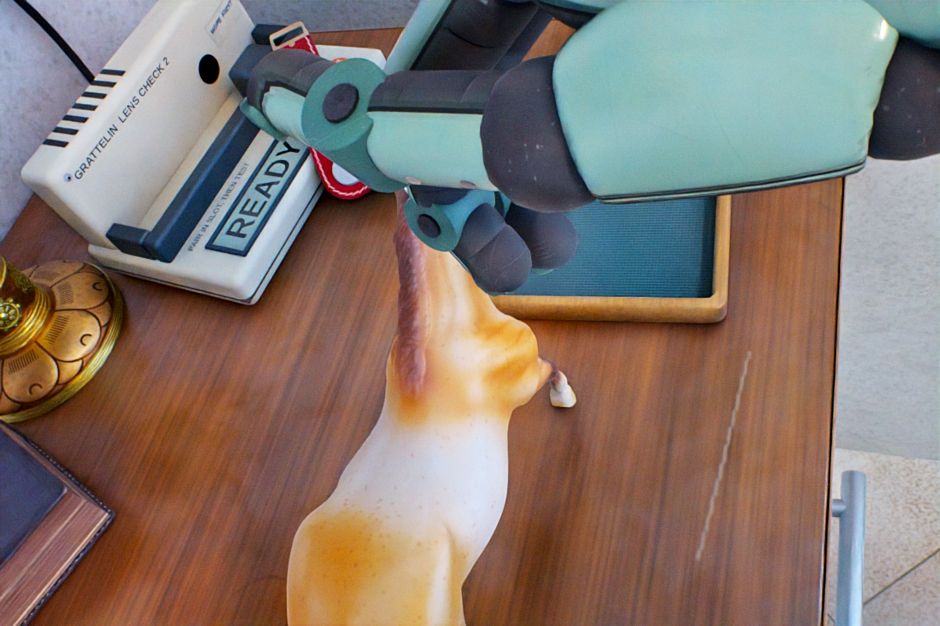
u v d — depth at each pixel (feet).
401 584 0.711
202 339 1.485
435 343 0.816
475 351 0.832
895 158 0.271
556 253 0.511
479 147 0.322
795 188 1.306
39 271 1.602
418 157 0.341
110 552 1.294
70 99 1.970
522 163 0.307
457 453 0.793
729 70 0.255
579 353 1.253
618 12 0.281
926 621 3.480
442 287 0.826
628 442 1.154
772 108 0.255
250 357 1.430
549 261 0.514
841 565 1.327
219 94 1.682
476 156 0.325
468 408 0.817
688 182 0.288
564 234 0.510
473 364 0.827
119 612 1.232
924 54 0.242
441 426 0.799
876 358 2.896
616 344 1.243
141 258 1.514
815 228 1.256
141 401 1.445
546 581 1.081
